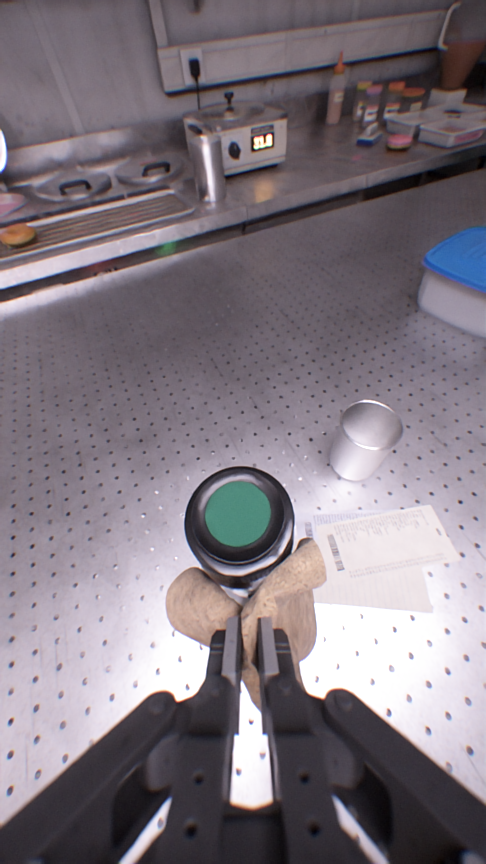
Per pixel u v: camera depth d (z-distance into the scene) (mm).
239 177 1026
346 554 366
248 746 278
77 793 70
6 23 879
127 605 351
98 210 904
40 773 282
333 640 320
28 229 782
